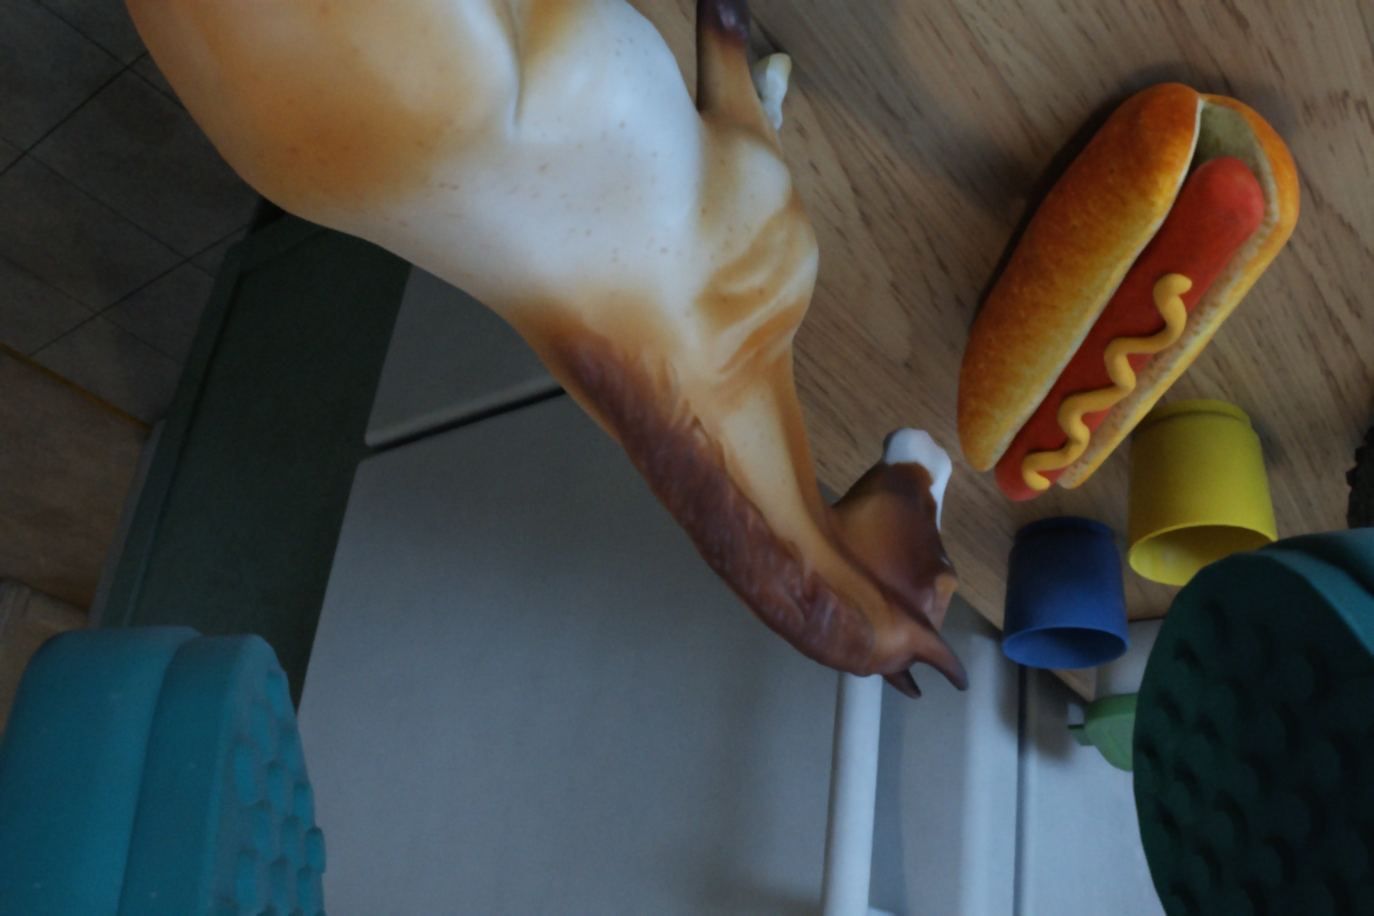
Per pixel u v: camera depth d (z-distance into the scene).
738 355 0.192
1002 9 0.270
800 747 0.662
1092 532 0.483
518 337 0.995
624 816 0.711
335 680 0.939
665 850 0.683
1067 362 0.314
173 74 0.145
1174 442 0.395
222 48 0.136
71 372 2.400
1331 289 0.342
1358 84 0.272
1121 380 0.307
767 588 0.196
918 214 0.338
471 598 0.884
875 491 0.225
